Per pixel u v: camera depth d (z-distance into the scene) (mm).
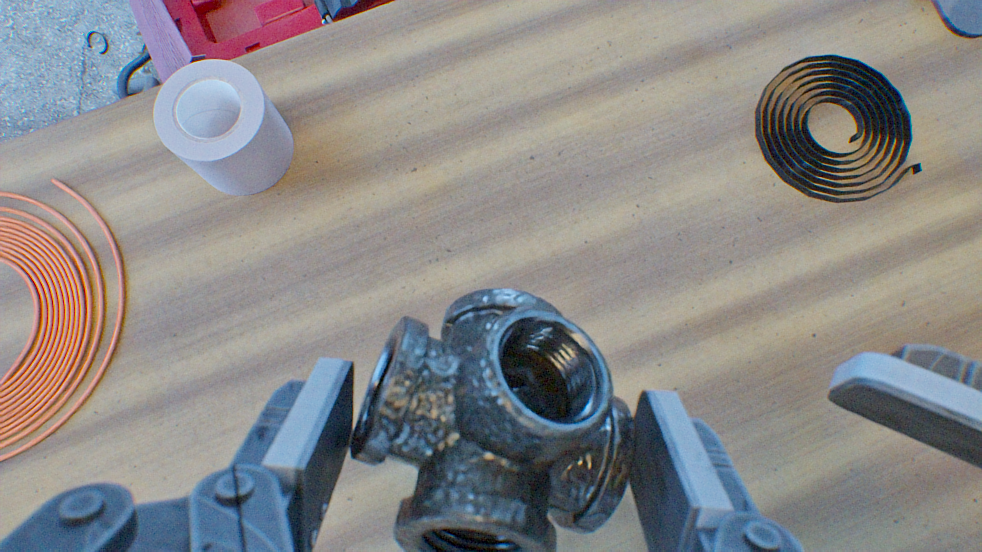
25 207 352
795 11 383
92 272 344
